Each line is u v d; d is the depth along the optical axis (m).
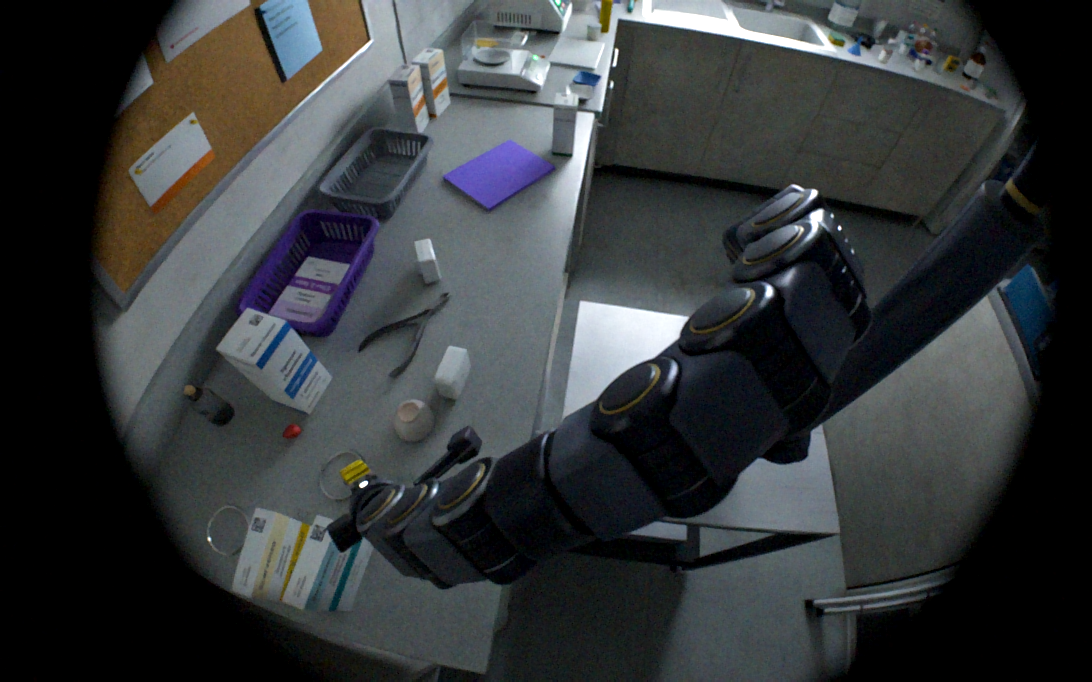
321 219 0.836
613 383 0.197
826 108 2.018
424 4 1.274
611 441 0.174
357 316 0.767
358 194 0.972
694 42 1.886
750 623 1.200
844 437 1.483
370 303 0.787
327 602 0.423
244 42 0.635
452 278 0.839
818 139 2.155
